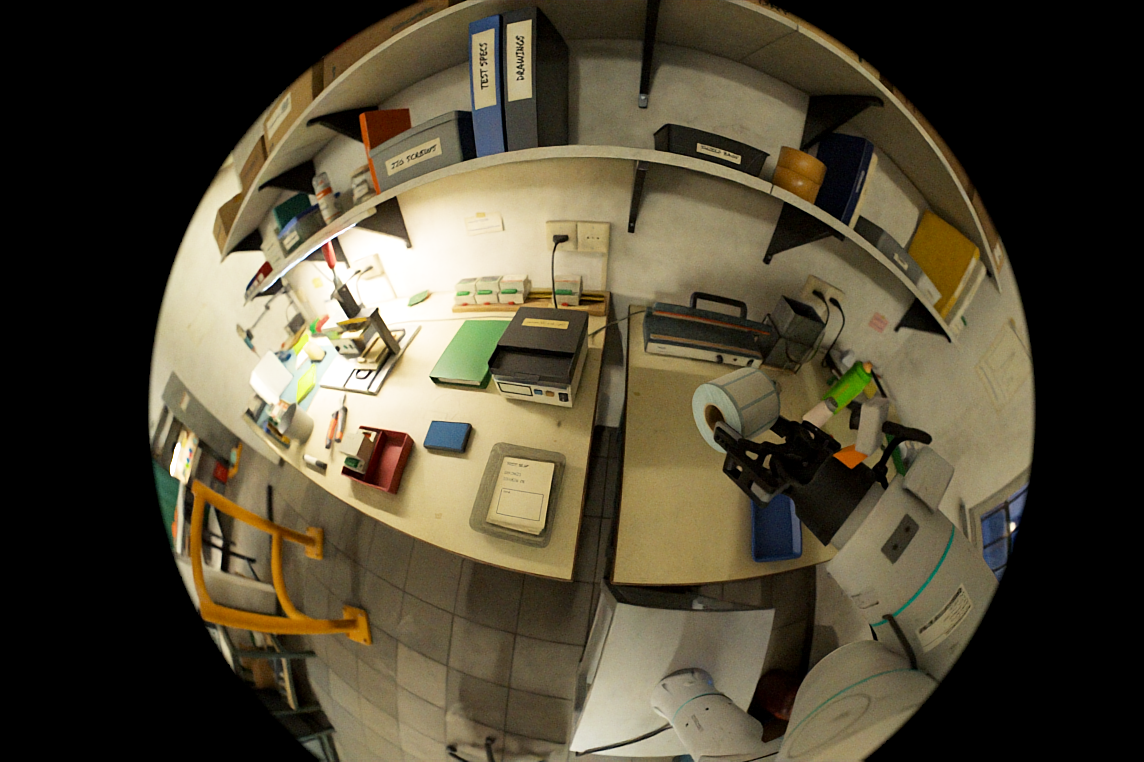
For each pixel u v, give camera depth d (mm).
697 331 616
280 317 961
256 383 337
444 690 580
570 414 474
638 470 456
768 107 170
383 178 230
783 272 539
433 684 587
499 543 341
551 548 342
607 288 716
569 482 402
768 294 616
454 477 396
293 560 728
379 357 527
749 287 617
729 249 536
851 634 412
